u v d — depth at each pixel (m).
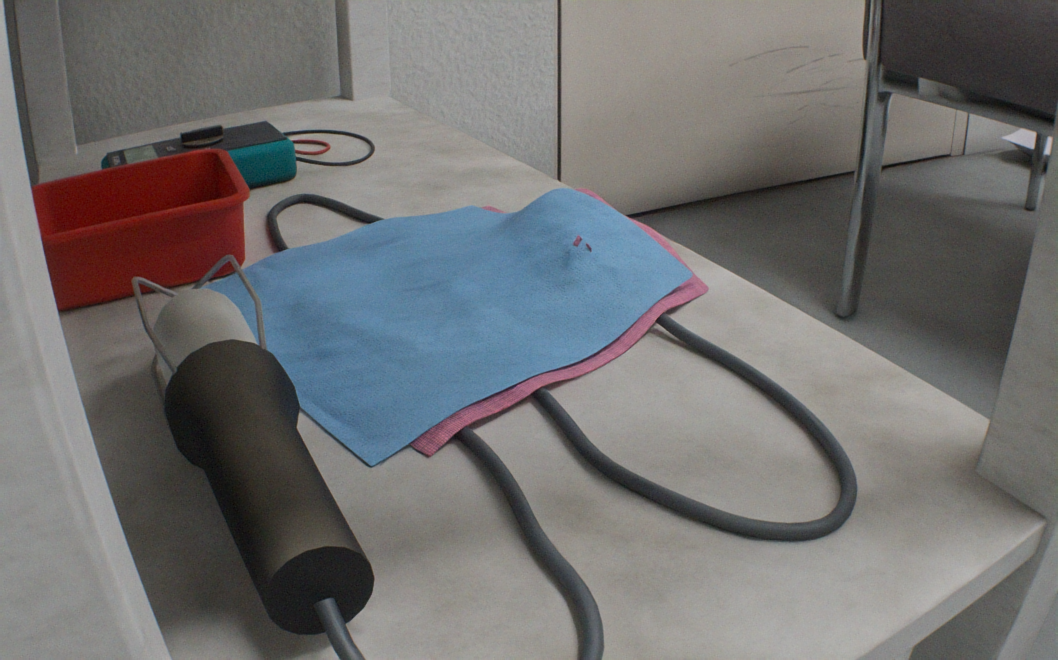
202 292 0.374
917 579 0.277
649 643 0.259
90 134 0.861
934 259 1.166
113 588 0.109
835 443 0.341
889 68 0.861
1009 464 0.313
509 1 1.051
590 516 0.315
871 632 0.257
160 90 0.883
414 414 0.363
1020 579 0.315
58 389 0.101
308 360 0.410
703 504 0.310
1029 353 0.295
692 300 0.472
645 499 0.323
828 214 1.319
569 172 1.203
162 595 0.272
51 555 0.102
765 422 0.367
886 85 0.875
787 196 1.391
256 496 0.257
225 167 0.537
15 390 0.092
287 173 0.657
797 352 0.420
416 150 0.731
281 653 0.253
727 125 1.311
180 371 0.315
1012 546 0.288
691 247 1.194
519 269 0.467
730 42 1.250
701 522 0.310
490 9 1.043
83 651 0.110
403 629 0.264
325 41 0.958
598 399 0.385
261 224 0.582
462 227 0.555
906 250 1.194
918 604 0.266
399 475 0.336
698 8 1.197
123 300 0.478
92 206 0.547
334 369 0.400
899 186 1.457
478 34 1.050
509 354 0.403
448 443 0.356
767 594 0.276
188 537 0.299
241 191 0.489
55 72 0.735
